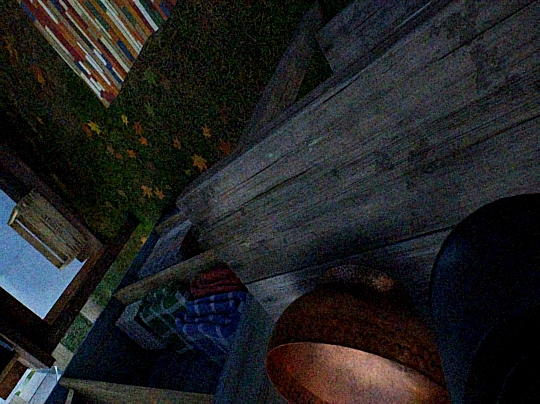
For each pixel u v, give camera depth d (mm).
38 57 1423
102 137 1600
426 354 232
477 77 192
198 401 542
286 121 265
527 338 78
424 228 273
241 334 572
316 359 395
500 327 84
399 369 353
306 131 260
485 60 185
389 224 285
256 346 592
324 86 249
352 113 235
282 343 276
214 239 407
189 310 882
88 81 1393
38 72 1484
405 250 296
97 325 1388
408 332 240
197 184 364
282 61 641
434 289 92
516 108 194
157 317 1157
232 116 1211
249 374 560
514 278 84
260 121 464
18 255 2020
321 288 299
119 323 1385
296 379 383
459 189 239
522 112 194
